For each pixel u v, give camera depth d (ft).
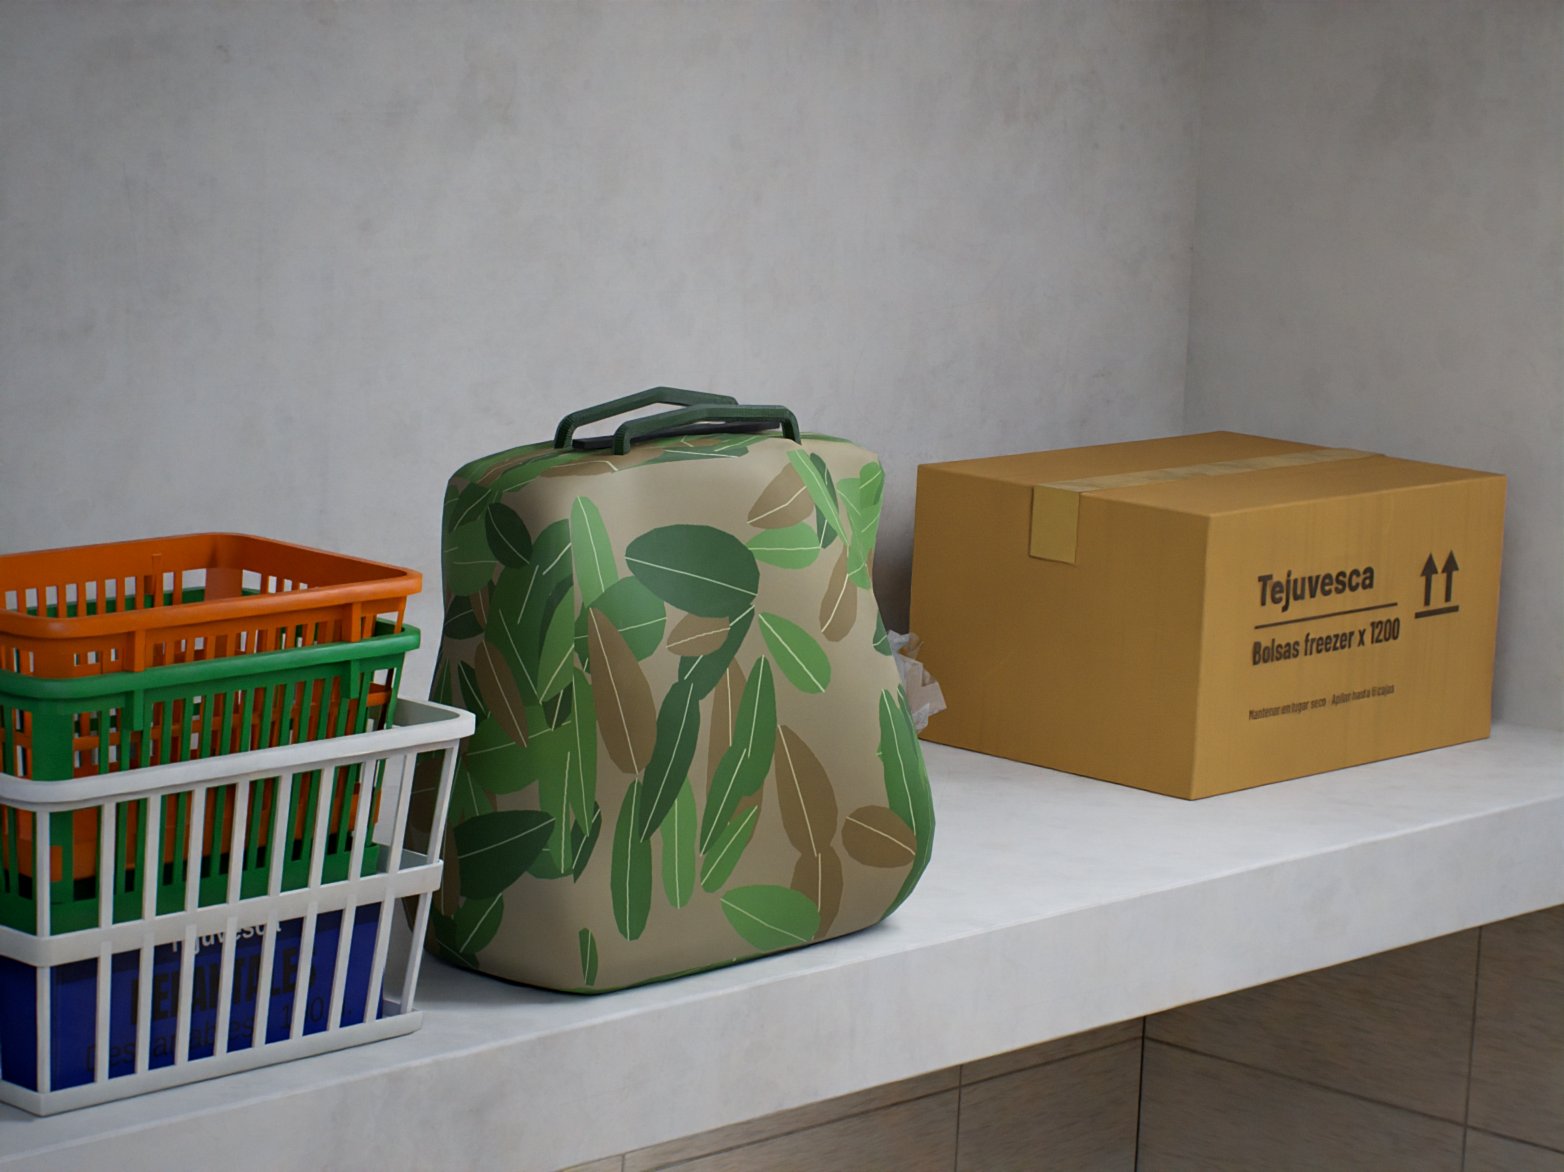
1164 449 12.830
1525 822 11.927
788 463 9.766
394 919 10.077
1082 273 13.296
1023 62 12.945
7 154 10.260
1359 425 13.309
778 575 9.686
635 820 9.445
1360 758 12.283
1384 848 11.436
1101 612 11.872
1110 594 11.846
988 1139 13.635
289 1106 8.690
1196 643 11.667
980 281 12.946
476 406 11.503
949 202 12.790
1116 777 11.888
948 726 12.293
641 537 9.442
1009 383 13.115
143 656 8.421
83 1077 8.537
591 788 9.376
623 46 11.708
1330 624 12.079
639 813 9.448
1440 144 13.013
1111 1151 14.121
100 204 10.485
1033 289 13.134
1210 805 11.688
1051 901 10.538
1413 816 11.667
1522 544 12.944
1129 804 11.655
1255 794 11.851
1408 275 13.135
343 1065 8.877
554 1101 9.252
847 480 10.087
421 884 9.024
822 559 9.778
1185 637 11.689
